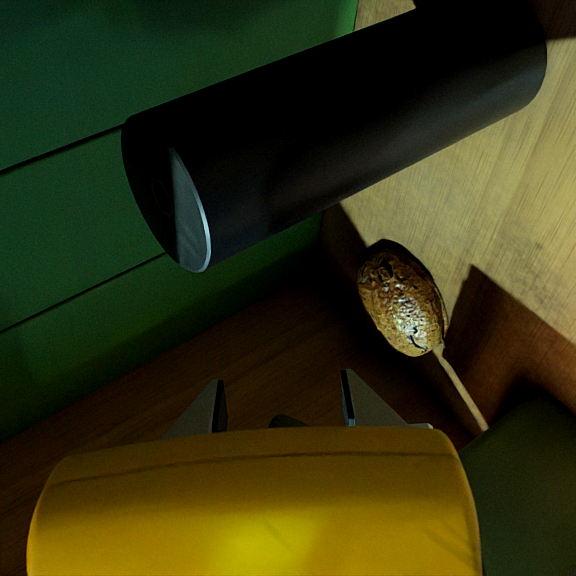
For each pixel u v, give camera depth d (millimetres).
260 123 260
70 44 318
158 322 509
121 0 319
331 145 274
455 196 424
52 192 368
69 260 409
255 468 100
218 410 258
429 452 103
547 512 379
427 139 306
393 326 487
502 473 394
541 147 358
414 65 294
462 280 452
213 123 255
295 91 271
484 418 498
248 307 577
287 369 543
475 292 447
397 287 476
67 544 98
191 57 366
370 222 506
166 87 369
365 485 98
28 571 99
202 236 258
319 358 551
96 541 97
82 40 320
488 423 496
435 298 475
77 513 99
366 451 103
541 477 393
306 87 273
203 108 259
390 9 401
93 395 516
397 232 486
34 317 424
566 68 327
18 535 450
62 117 341
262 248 530
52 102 332
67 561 98
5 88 312
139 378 528
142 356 525
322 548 96
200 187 247
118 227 416
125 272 450
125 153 285
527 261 400
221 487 98
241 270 532
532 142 361
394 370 550
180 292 501
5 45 299
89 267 424
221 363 542
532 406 424
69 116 343
